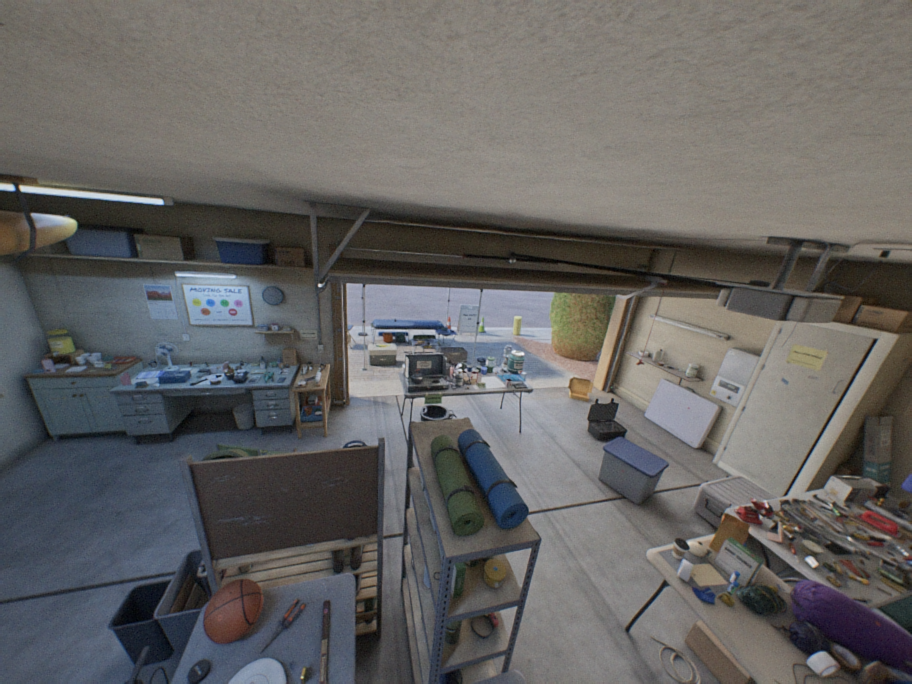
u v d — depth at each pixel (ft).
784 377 11.714
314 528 5.582
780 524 7.401
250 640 4.858
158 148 2.312
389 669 6.516
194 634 4.871
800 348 11.279
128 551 8.345
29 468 10.685
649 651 7.183
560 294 25.065
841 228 3.395
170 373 11.999
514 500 4.079
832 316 5.232
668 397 16.509
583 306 23.810
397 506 10.442
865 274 10.857
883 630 5.158
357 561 6.209
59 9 0.775
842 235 4.015
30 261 11.181
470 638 4.929
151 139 2.050
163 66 1.026
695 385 15.543
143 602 6.499
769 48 0.695
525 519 4.346
